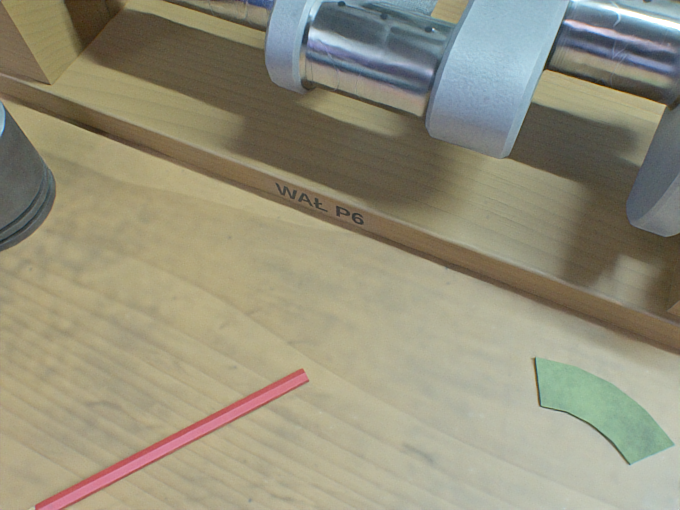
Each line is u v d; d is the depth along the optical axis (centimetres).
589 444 27.8
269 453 27.8
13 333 30.8
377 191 32.1
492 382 29.3
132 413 28.8
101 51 37.4
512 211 31.4
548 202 31.7
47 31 34.3
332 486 27.1
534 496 26.8
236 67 36.6
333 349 30.2
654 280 29.4
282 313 31.2
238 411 28.0
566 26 26.3
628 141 33.5
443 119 25.1
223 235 33.5
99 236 33.5
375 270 32.3
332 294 31.7
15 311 31.4
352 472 27.4
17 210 31.9
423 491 26.9
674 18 25.2
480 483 27.1
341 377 29.5
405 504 26.7
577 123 34.2
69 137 37.0
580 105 34.9
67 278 32.3
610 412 28.3
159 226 33.8
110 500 26.9
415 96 25.4
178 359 30.0
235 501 26.8
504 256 30.1
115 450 27.9
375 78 25.7
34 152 33.0
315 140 33.8
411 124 34.3
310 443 28.0
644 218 25.1
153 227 33.8
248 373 29.6
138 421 28.6
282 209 34.3
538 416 28.5
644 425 28.0
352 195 32.0
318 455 27.7
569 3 25.9
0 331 30.9
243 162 33.2
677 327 28.4
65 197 34.8
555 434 28.1
